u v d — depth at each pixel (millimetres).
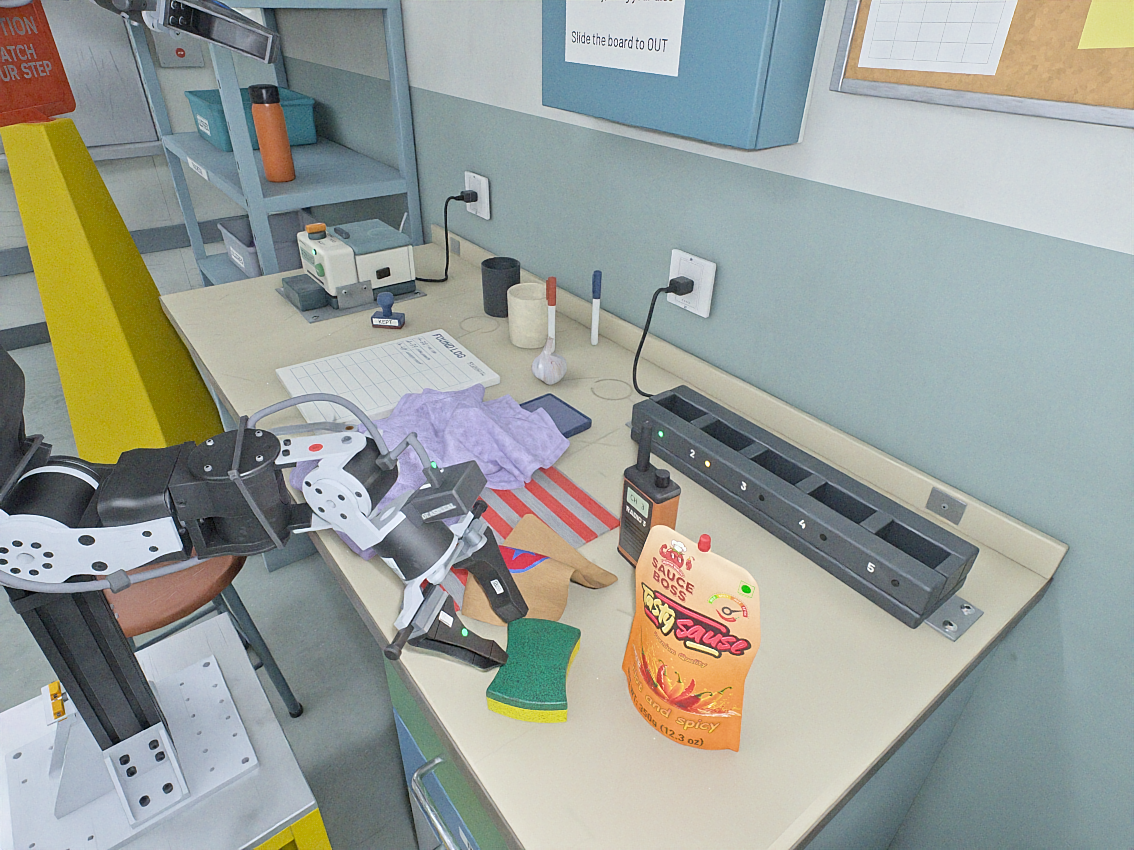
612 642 649
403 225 1670
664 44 804
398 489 786
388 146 1720
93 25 2464
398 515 529
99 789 785
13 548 455
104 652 724
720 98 766
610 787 531
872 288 801
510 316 1162
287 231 2298
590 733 569
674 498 665
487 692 572
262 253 1495
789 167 838
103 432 1660
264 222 1469
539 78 1165
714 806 520
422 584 702
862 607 692
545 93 1006
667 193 1012
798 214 848
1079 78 580
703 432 857
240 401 1010
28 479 490
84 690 729
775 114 760
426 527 541
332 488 505
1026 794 851
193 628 1009
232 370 1090
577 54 926
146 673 943
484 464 820
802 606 692
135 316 1578
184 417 1739
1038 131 625
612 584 712
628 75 865
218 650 977
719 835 502
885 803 794
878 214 767
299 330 1222
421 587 698
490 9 1213
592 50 901
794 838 502
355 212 2044
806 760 553
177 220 2925
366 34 1624
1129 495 658
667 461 891
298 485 815
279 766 834
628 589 707
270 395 1026
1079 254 629
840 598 702
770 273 910
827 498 785
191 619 1397
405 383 1037
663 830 504
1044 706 795
